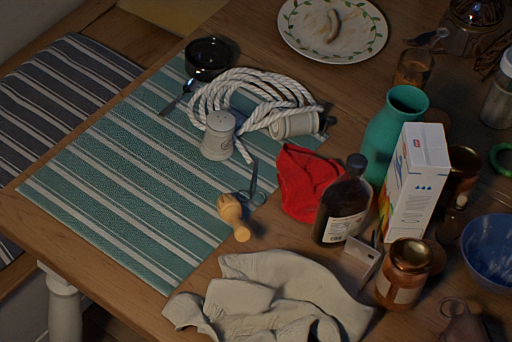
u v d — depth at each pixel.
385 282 1.721
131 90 2.056
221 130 1.894
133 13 2.559
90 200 1.892
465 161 1.808
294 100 2.023
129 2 2.566
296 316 1.724
